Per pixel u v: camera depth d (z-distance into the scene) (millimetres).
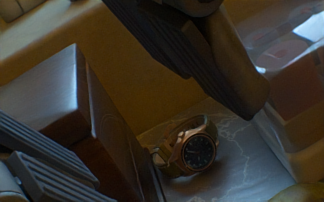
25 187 110
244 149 459
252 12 571
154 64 579
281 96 363
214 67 121
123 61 572
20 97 409
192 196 437
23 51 551
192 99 605
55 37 549
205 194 430
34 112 355
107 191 344
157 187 462
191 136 445
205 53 117
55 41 550
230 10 566
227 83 128
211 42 116
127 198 349
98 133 339
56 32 548
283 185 389
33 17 714
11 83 469
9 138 129
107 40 559
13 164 117
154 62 578
